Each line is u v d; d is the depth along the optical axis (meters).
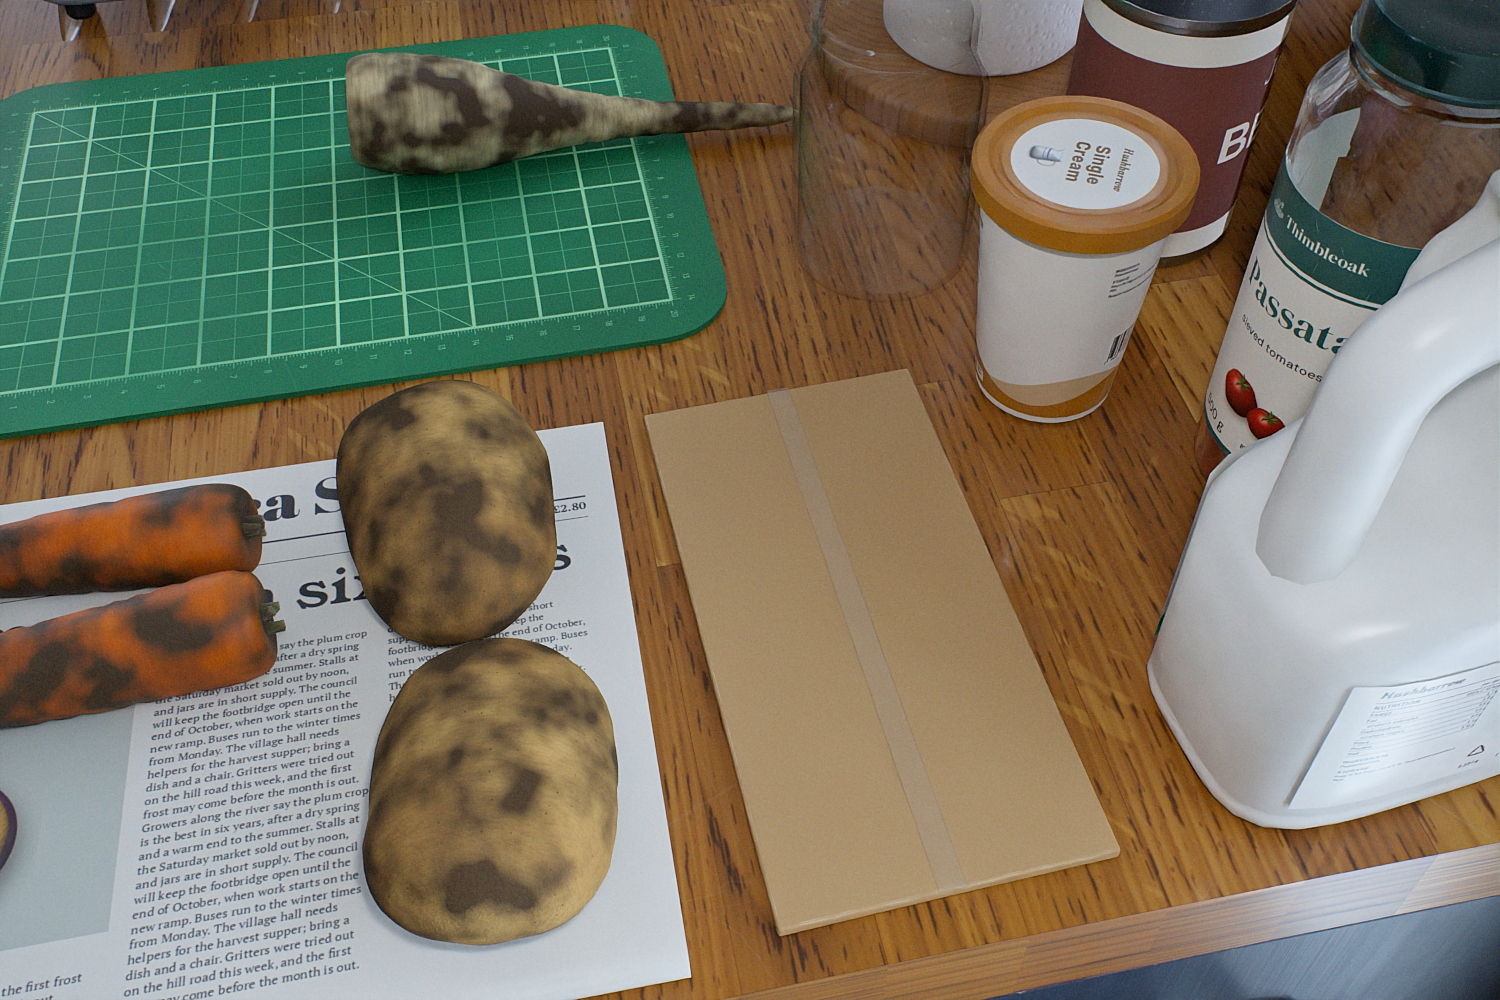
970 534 0.485
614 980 0.381
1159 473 0.508
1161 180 0.459
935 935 0.398
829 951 0.396
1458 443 0.362
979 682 0.446
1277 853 0.414
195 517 0.445
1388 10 0.370
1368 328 0.317
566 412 0.529
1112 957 0.424
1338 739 0.375
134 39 0.688
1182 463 0.511
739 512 0.491
